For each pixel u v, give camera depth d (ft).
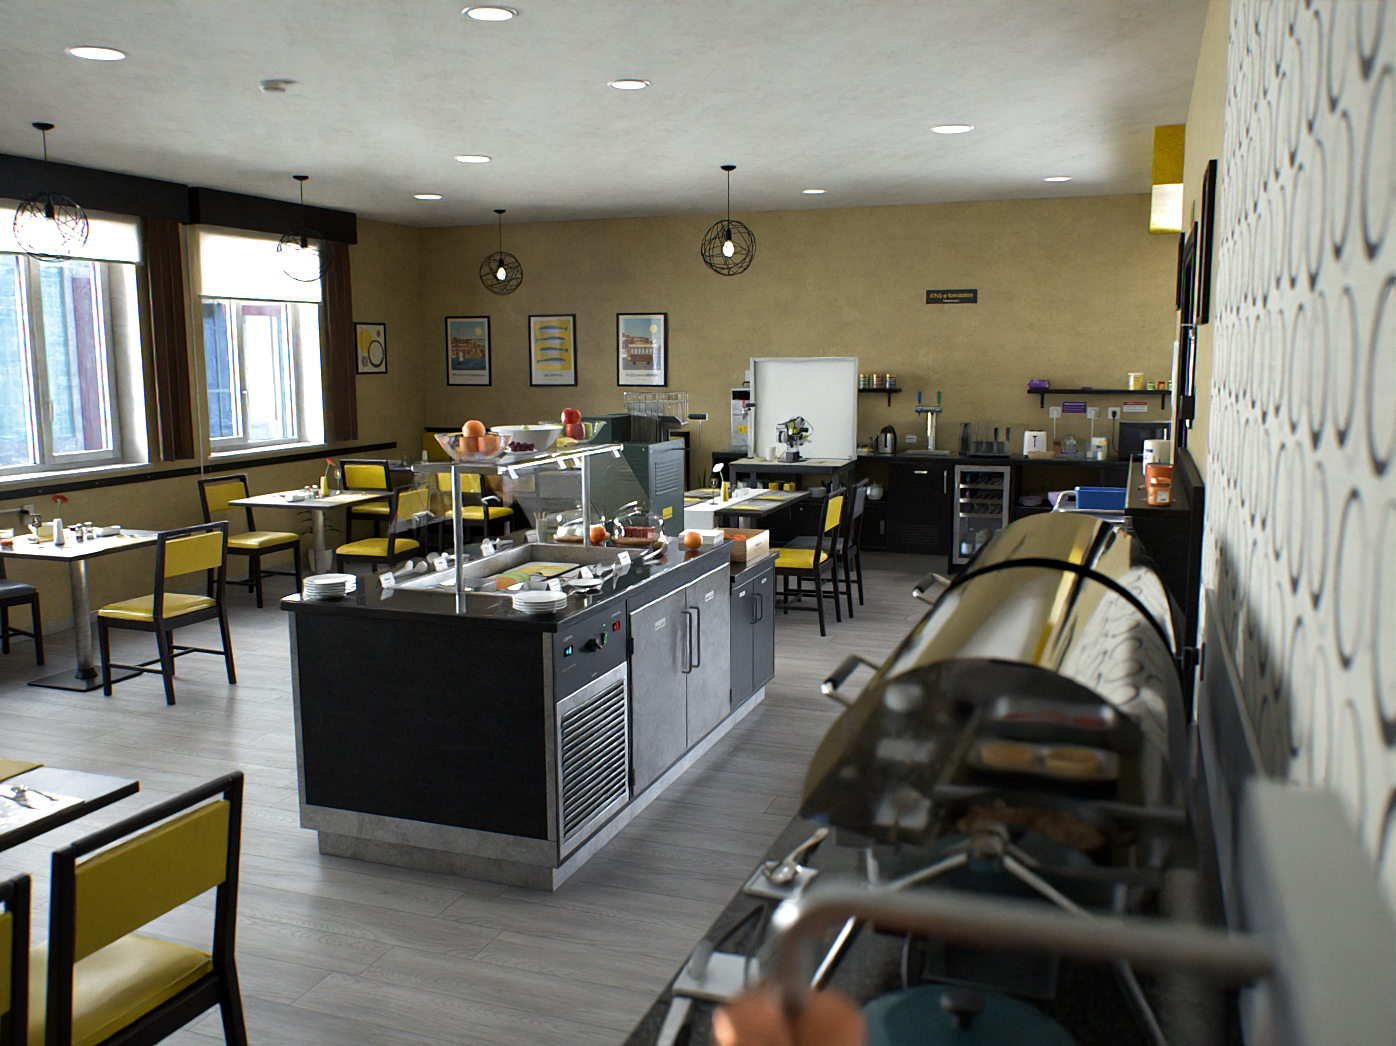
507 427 15.065
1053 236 30.240
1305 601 3.932
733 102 18.443
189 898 7.830
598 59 15.670
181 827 7.632
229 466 29.198
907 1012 3.990
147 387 26.714
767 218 32.706
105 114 18.909
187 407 27.362
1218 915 5.645
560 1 13.059
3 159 22.442
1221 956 1.427
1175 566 10.080
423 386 37.043
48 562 24.458
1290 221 4.819
